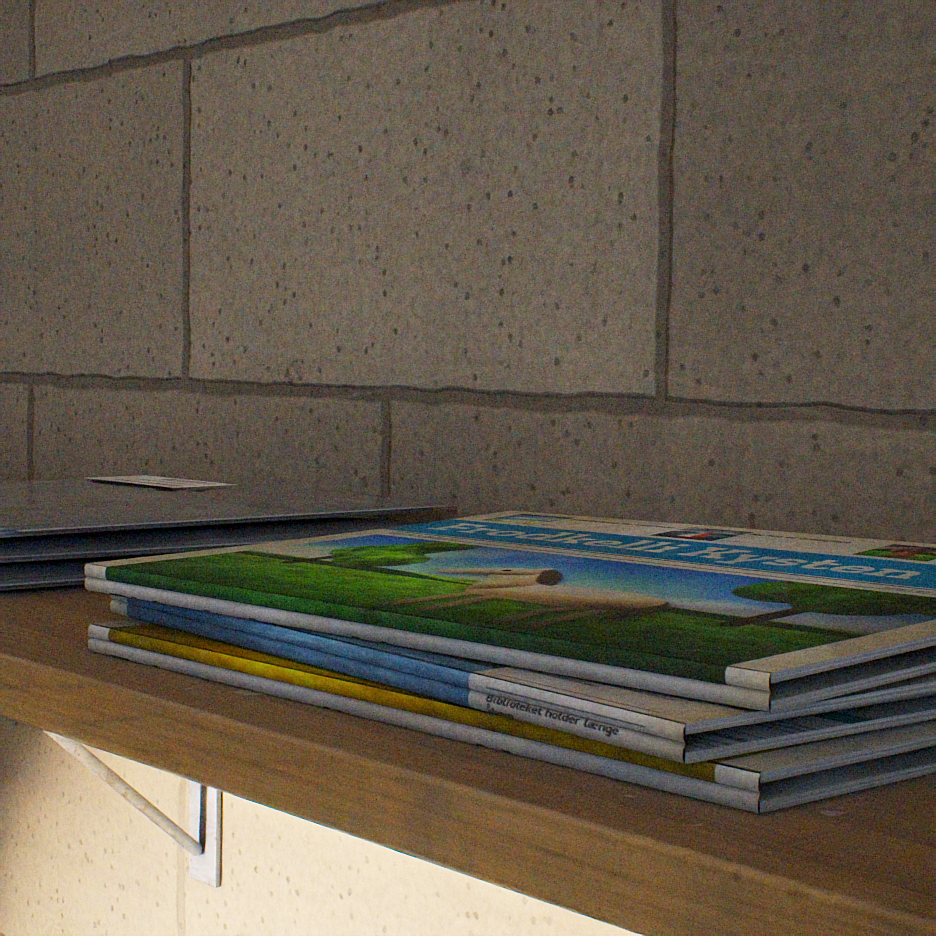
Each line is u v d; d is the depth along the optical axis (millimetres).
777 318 790
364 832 466
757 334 798
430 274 965
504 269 921
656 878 389
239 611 567
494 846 428
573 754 455
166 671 585
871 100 750
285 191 1062
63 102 1256
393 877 1001
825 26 767
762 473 798
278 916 1085
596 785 439
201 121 1127
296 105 1052
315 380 1044
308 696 532
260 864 1098
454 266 950
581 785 439
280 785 493
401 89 979
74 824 1269
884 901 349
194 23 1130
